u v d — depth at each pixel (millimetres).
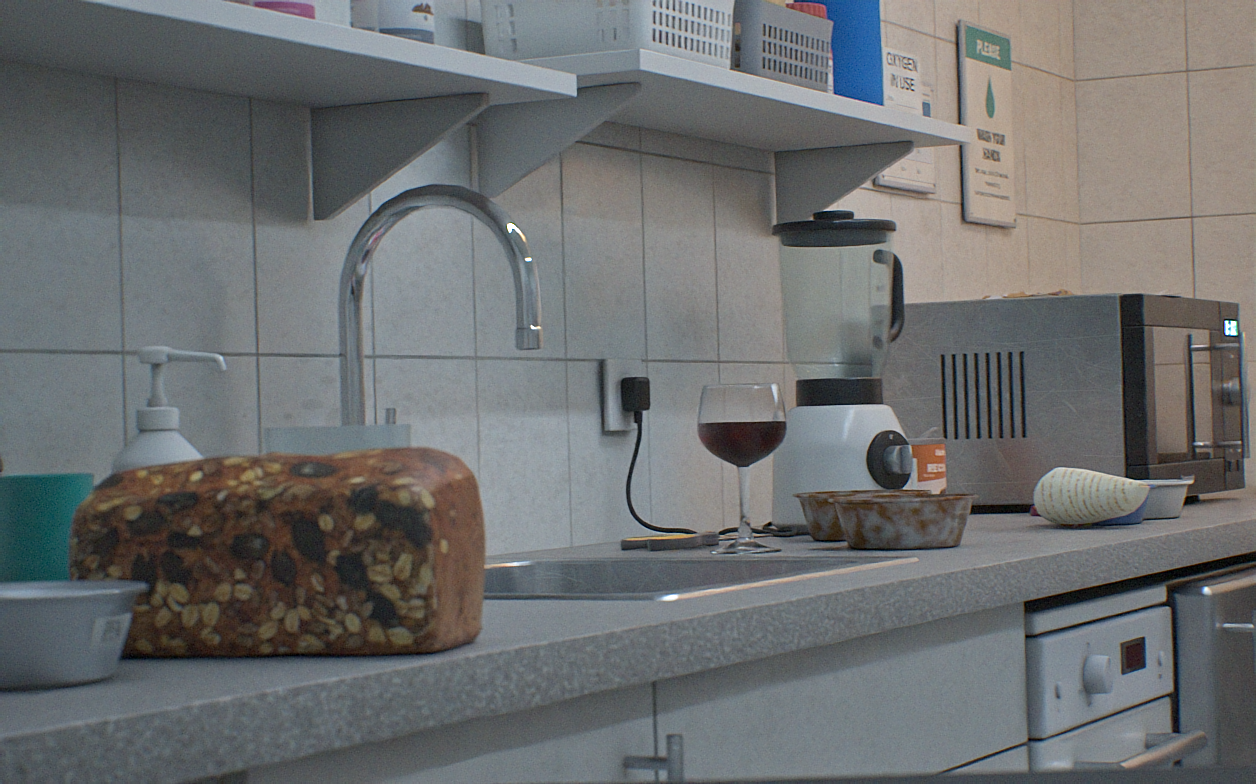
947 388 3697
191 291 2447
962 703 2493
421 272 2798
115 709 1371
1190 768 1218
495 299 2931
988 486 3670
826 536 2987
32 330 2251
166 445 2199
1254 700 3178
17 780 1271
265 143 2558
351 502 1641
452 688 1620
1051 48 4635
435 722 1602
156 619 1665
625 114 3098
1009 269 4407
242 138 2525
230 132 2509
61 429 2280
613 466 3160
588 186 3129
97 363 2326
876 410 3185
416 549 1631
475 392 2887
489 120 2888
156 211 2406
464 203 2468
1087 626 2789
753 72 3008
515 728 1765
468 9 2901
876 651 2314
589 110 2833
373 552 1637
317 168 2611
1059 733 2713
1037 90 4562
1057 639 2690
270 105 2567
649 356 3252
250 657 1666
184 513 1659
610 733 1881
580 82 2796
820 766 2200
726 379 3441
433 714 1600
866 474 3154
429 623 1633
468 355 2877
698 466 3361
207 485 1662
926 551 2715
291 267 2589
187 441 2435
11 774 1267
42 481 1975
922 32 4097
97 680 1522
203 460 1691
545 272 3032
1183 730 3049
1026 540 2886
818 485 3157
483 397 2901
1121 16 4706
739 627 1979
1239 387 3861
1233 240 4616
